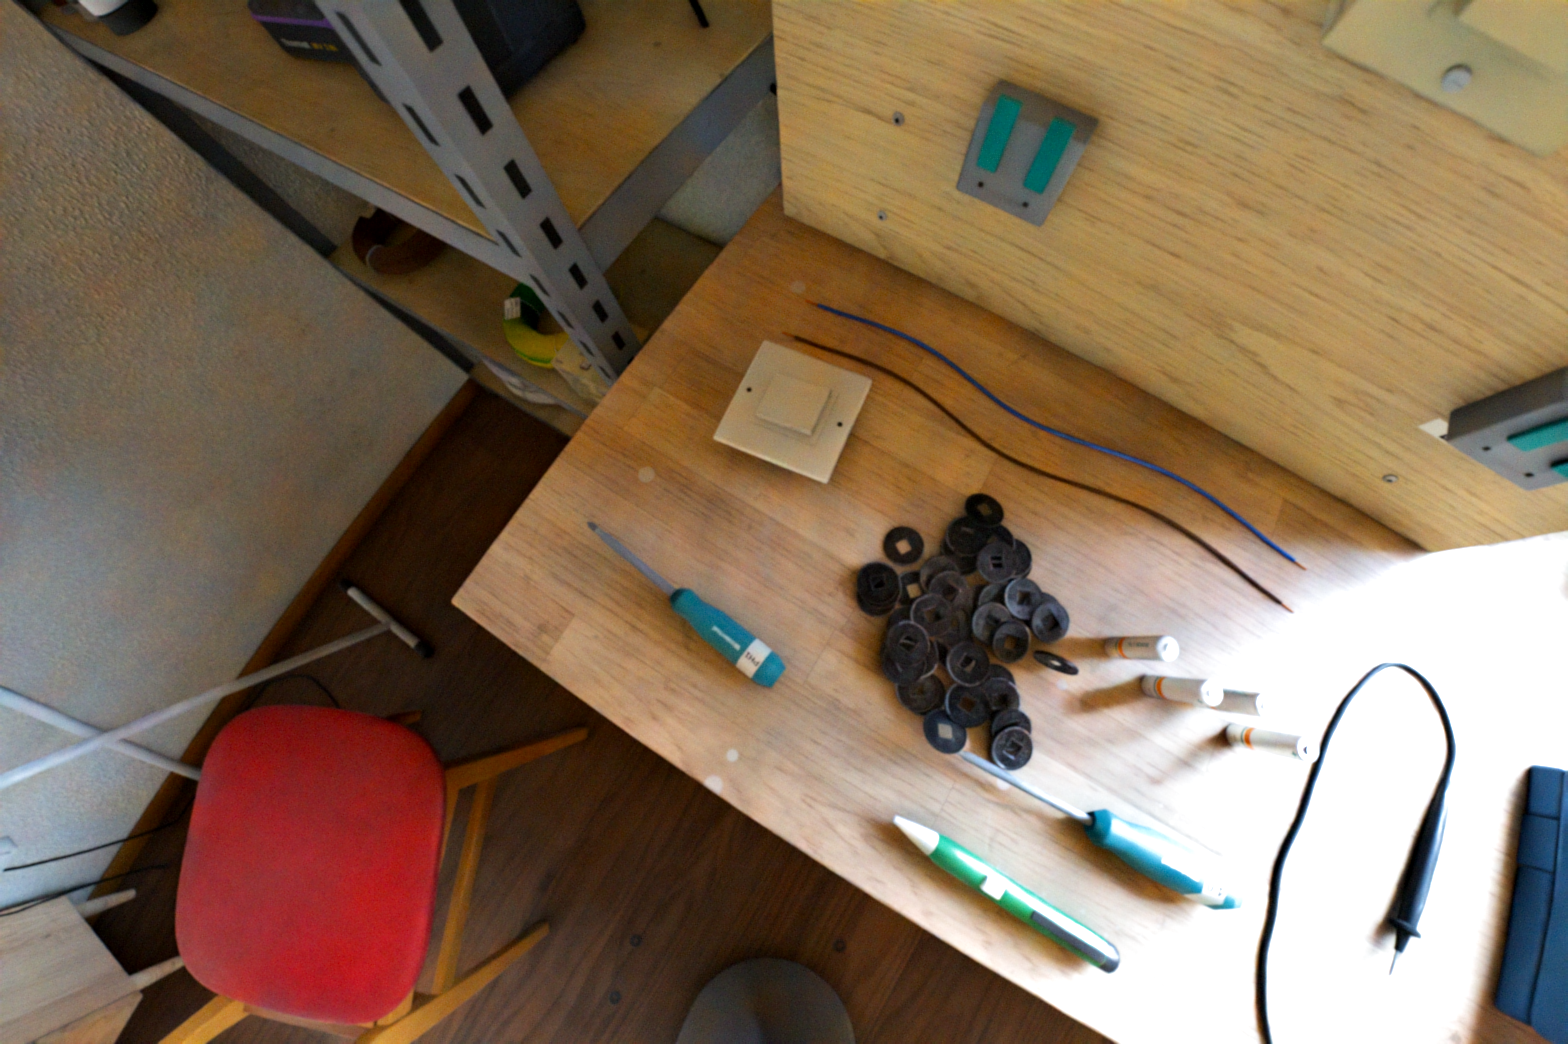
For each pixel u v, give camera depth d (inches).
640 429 13.29
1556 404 7.01
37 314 22.03
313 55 13.83
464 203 12.18
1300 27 5.95
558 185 12.26
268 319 32.36
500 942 38.84
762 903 39.66
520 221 10.27
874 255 14.69
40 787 31.03
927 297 14.31
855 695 11.45
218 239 27.66
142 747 30.90
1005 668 11.47
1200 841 10.46
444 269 32.04
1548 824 9.74
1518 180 5.80
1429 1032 9.16
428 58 7.16
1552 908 9.05
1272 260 8.76
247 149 26.65
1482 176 6.02
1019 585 11.83
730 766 11.07
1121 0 6.82
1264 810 10.59
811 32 9.76
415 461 49.59
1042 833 10.60
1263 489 12.65
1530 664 11.26
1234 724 11.00
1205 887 9.43
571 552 12.42
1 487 23.54
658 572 12.26
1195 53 6.87
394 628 44.98
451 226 12.41
